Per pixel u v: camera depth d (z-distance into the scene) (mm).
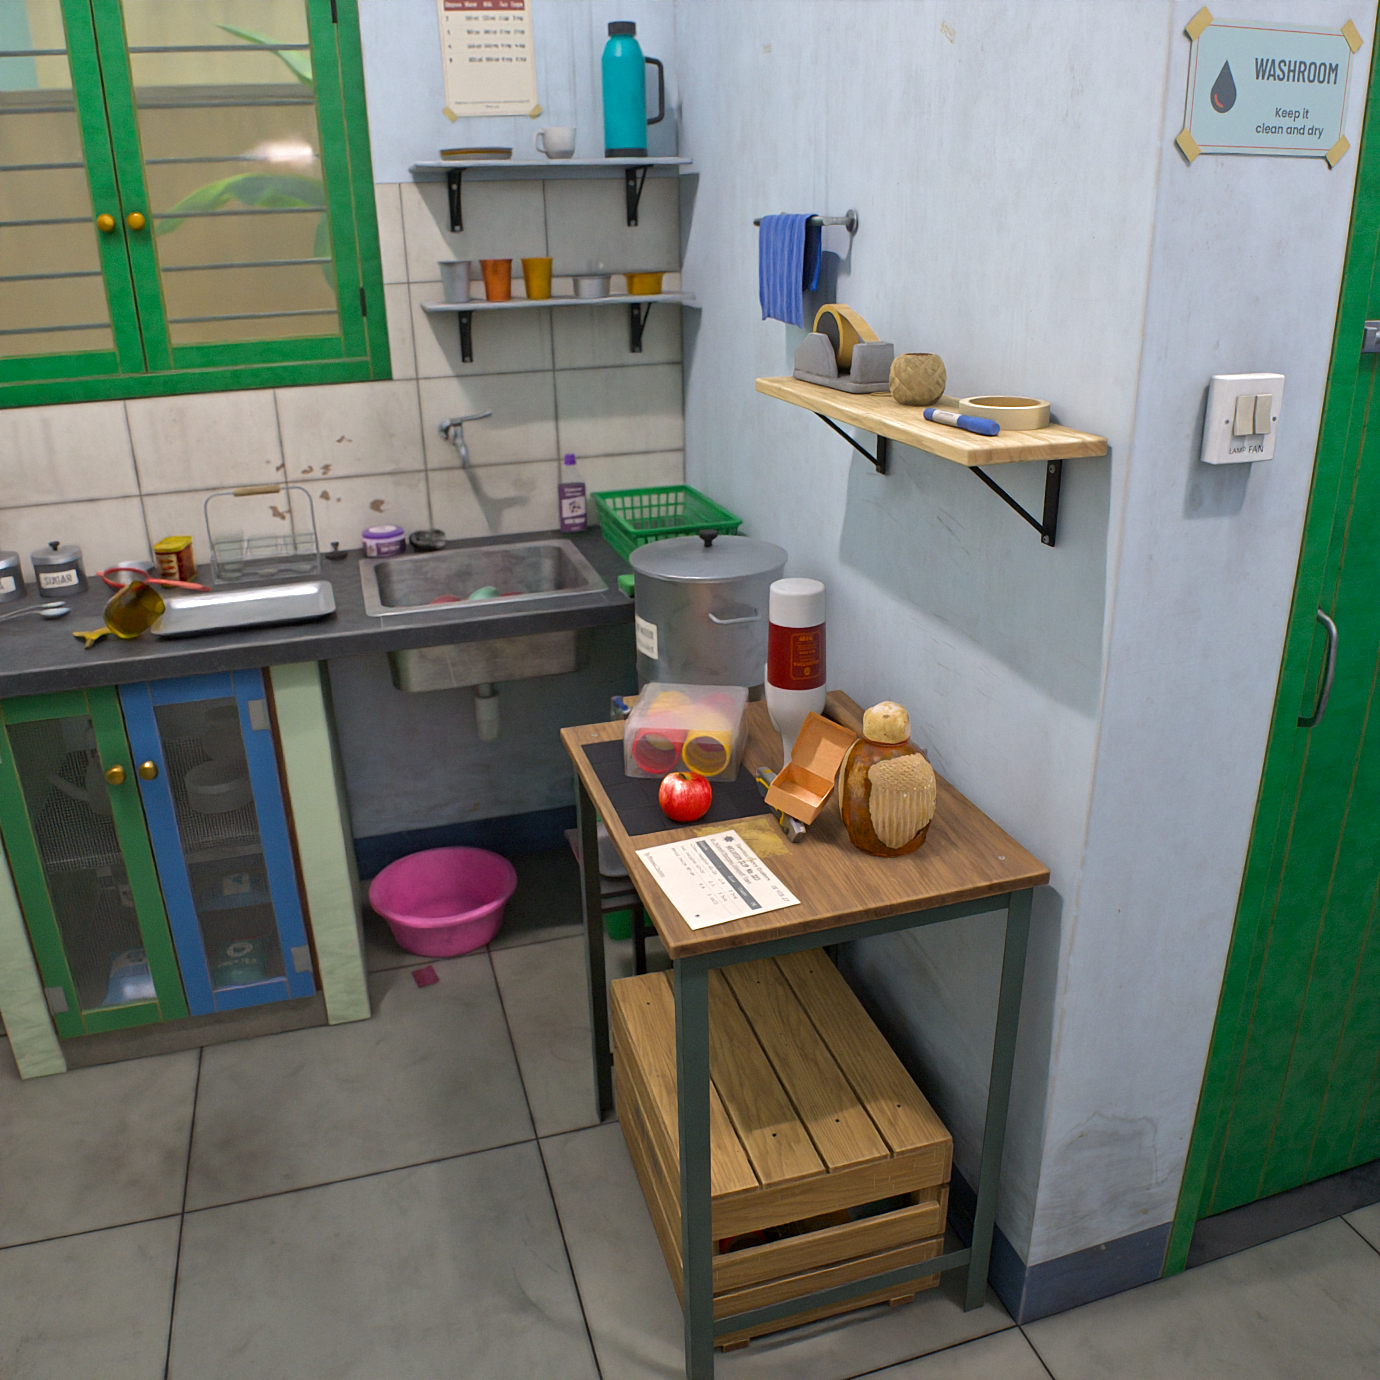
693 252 2465
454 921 2463
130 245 2260
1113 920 1406
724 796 1588
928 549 1630
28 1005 2119
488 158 2231
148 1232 1828
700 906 1333
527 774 2881
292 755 2105
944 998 1754
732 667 1922
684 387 2652
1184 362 1163
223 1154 1991
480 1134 2034
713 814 1540
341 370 2460
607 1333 1650
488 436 2569
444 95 2305
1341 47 1091
